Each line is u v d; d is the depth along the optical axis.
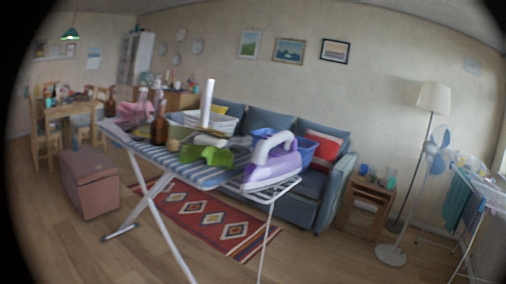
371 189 2.087
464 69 1.770
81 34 3.000
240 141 2.429
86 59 3.360
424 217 2.314
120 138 0.861
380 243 2.024
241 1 2.843
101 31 3.387
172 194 2.230
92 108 2.253
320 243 1.941
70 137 2.522
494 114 1.668
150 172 2.563
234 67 3.111
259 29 2.823
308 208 1.972
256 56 2.910
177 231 1.744
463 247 1.890
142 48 3.649
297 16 2.555
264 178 0.707
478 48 1.594
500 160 1.570
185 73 3.556
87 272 1.050
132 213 1.237
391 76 2.229
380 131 2.418
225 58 3.150
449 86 1.918
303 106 2.783
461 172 1.461
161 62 3.797
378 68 2.278
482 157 1.842
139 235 1.570
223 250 1.657
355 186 2.093
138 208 1.191
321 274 1.577
